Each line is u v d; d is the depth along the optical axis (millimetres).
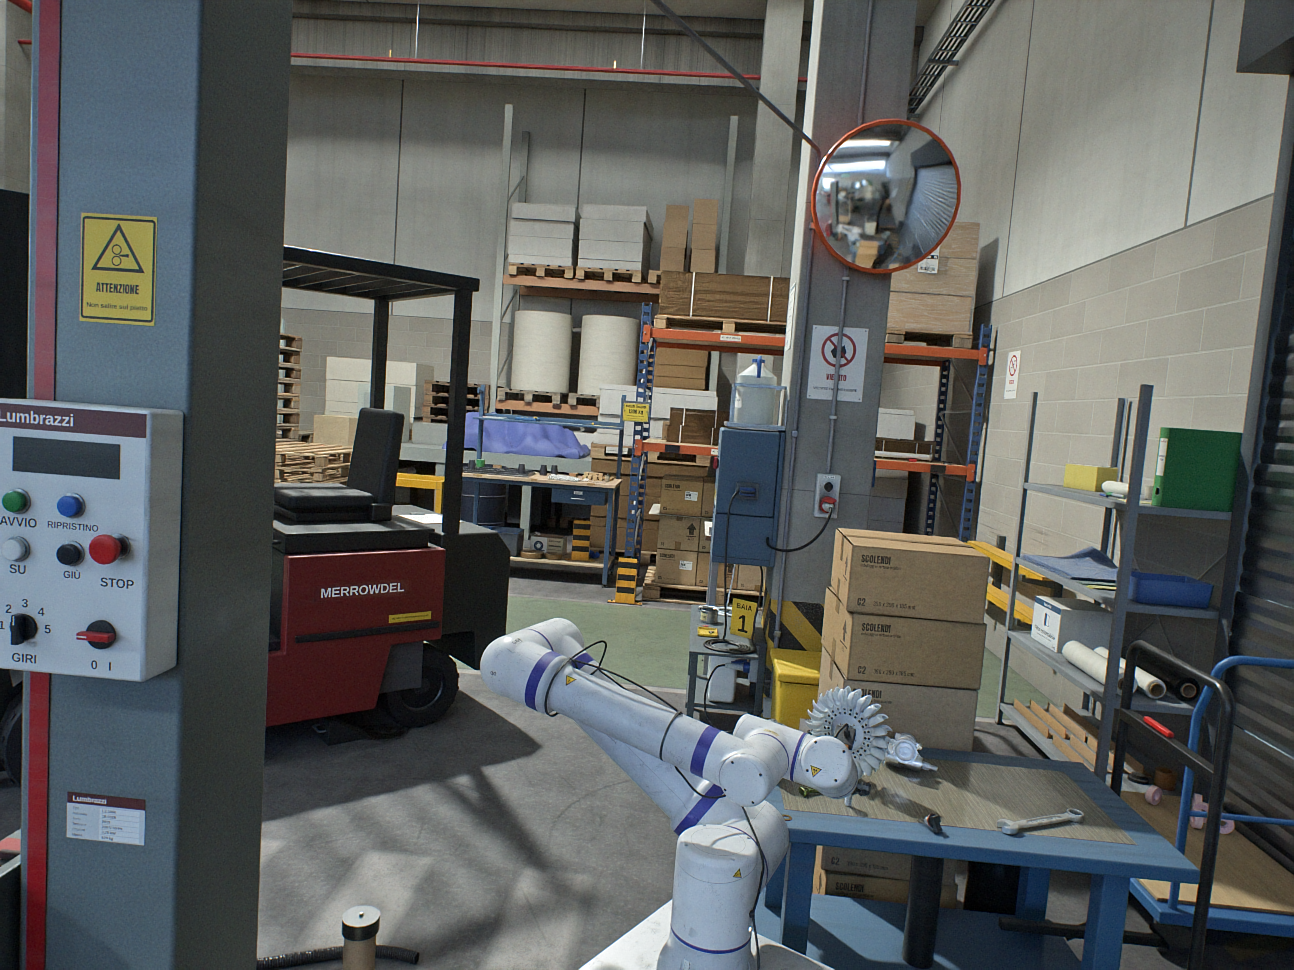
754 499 3794
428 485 8765
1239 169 3722
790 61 9446
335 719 3812
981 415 6689
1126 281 4654
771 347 7564
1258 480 3339
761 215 9595
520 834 3118
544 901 2711
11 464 1158
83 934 1293
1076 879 3087
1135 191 4633
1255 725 3222
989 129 7247
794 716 3449
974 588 2522
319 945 2418
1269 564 3234
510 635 1897
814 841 1963
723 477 3835
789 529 3857
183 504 1231
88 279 1213
